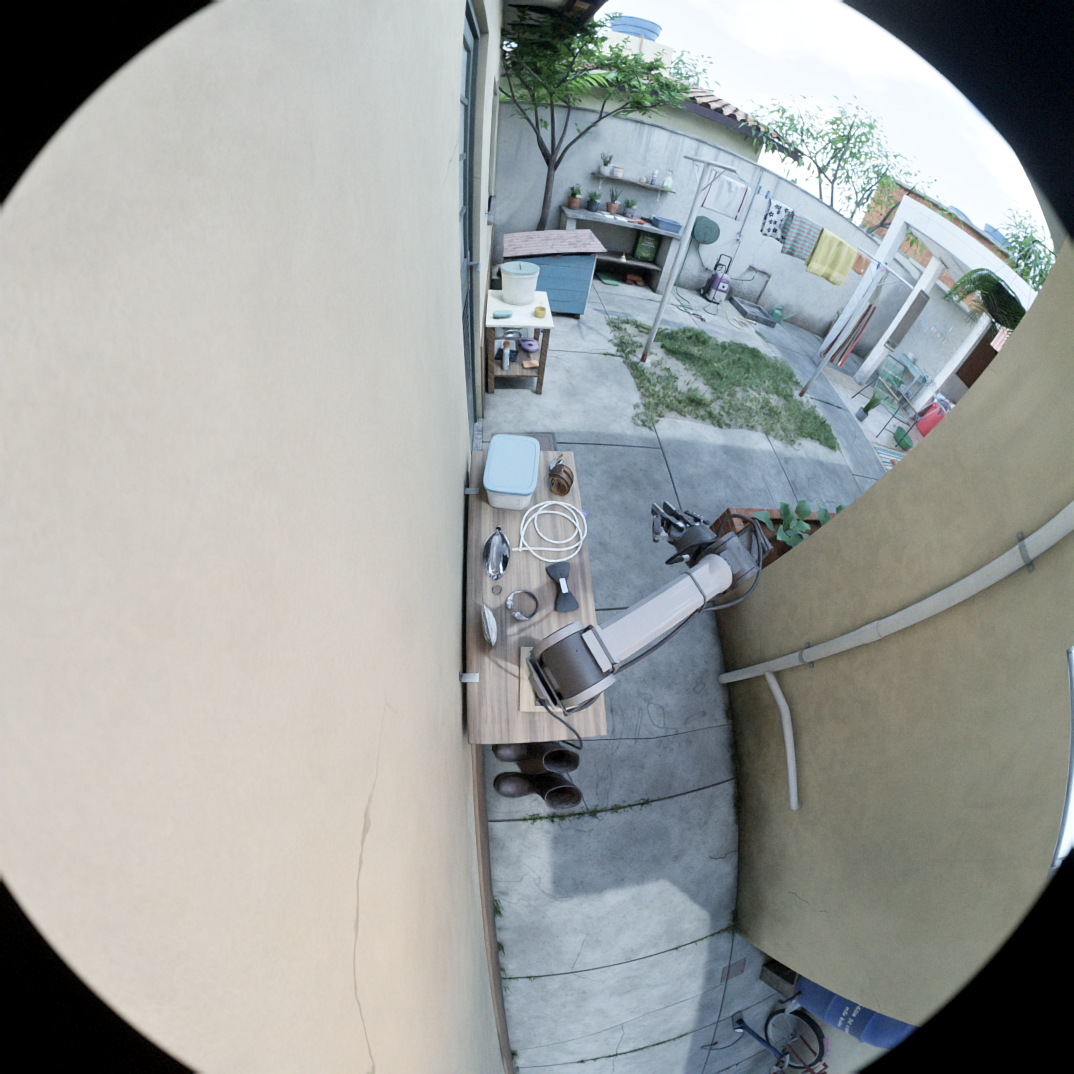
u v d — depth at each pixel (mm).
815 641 1005
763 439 2405
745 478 2178
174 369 53
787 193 2110
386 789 202
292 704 113
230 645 82
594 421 2267
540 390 2314
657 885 1068
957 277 1209
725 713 1476
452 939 275
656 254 3231
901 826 401
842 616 886
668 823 1224
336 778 136
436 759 396
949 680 424
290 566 123
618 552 1838
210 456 74
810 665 1011
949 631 456
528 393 2345
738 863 1095
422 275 311
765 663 1228
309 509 140
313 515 144
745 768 1280
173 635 58
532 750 1266
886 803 499
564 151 1949
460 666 764
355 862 127
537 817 1238
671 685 1537
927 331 2559
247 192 51
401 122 133
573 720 733
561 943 914
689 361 2761
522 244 2462
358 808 151
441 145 262
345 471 180
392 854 181
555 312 2956
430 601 441
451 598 657
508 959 855
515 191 2666
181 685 57
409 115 140
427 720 370
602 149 2156
